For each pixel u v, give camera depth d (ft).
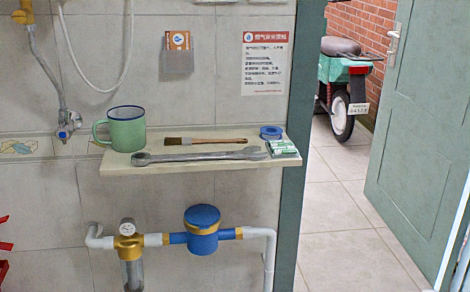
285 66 3.130
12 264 3.502
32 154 3.119
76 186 3.287
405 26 6.703
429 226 6.196
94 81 2.959
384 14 10.357
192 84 3.080
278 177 3.544
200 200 3.521
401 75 6.892
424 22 6.181
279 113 3.290
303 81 3.171
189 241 3.338
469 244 5.550
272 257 3.586
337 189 8.611
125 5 2.778
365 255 6.780
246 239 3.774
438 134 5.909
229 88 3.138
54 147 3.122
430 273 6.198
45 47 2.812
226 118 3.238
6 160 3.107
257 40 3.014
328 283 6.194
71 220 3.410
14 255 3.467
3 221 3.026
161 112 3.135
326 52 10.072
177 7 2.834
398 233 7.106
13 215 3.309
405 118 6.779
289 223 3.731
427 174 6.211
